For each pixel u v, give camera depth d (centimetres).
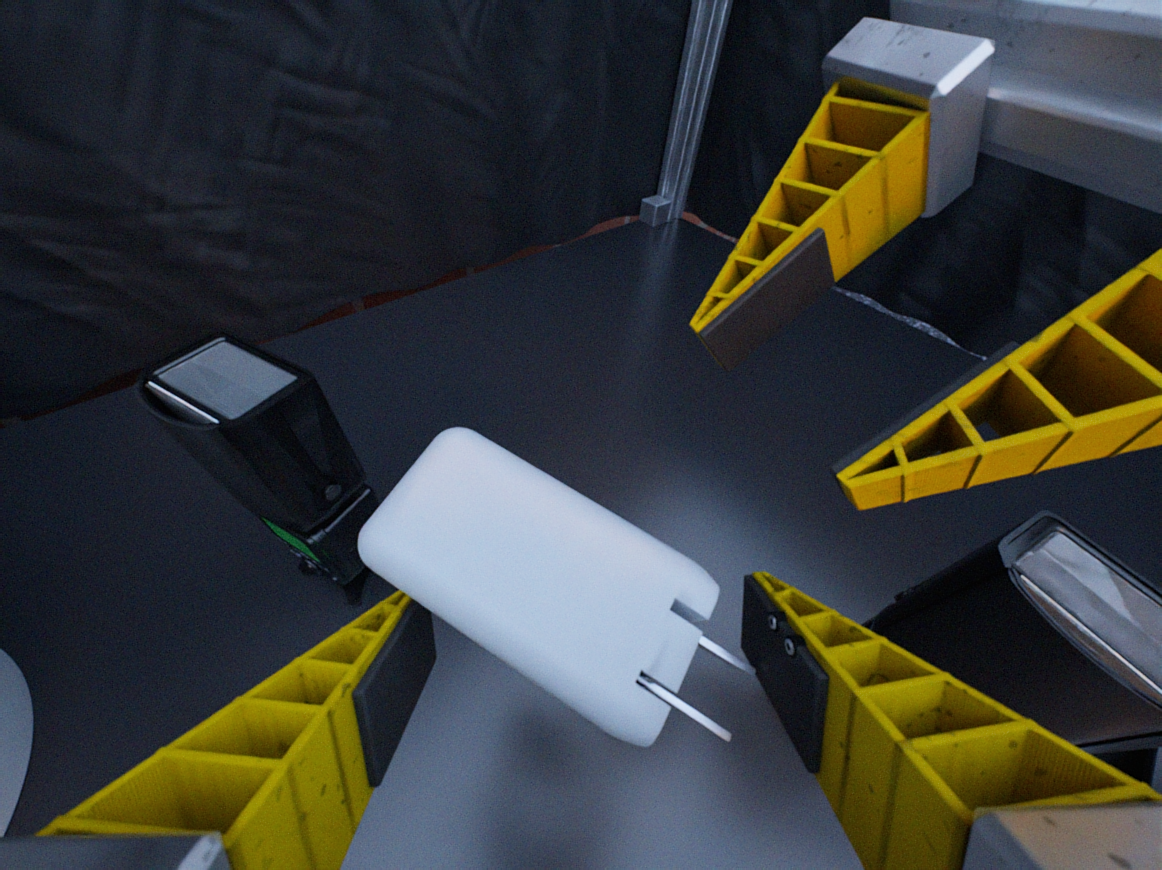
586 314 57.4
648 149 71.5
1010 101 8.1
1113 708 13.5
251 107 39.1
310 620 30.3
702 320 9.9
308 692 7.7
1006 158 9.5
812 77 57.9
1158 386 5.5
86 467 37.4
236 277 44.5
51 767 24.4
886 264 61.2
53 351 40.0
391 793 24.5
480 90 49.2
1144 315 6.2
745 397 48.4
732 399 48.1
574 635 7.8
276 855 5.3
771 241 10.1
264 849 5.1
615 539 8.5
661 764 26.1
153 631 29.3
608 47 57.8
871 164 8.5
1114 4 6.6
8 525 33.6
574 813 24.4
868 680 7.6
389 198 50.1
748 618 9.9
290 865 5.5
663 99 66.8
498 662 29.3
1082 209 44.6
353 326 52.7
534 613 7.9
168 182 37.4
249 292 46.0
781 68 59.2
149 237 39.0
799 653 7.6
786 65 58.7
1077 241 45.8
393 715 8.1
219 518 35.0
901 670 7.2
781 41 57.8
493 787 25.0
